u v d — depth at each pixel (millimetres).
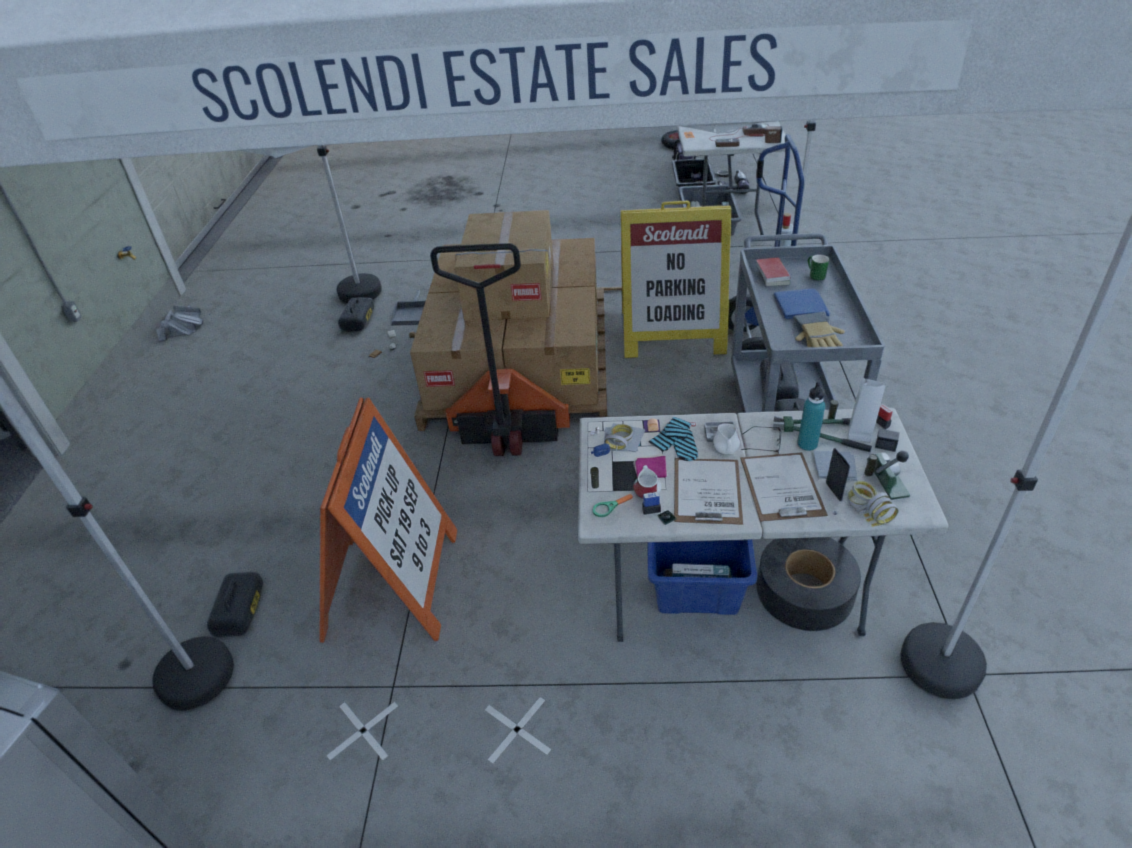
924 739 2705
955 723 2742
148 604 2735
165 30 1475
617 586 2975
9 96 1553
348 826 2593
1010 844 2421
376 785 2697
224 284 5512
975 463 3725
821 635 3055
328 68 1512
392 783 2699
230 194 6552
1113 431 3836
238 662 3111
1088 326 1908
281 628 3227
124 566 2607
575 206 6136
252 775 2746
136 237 4942
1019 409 4004
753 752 2711
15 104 1563
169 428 4292
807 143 4546
